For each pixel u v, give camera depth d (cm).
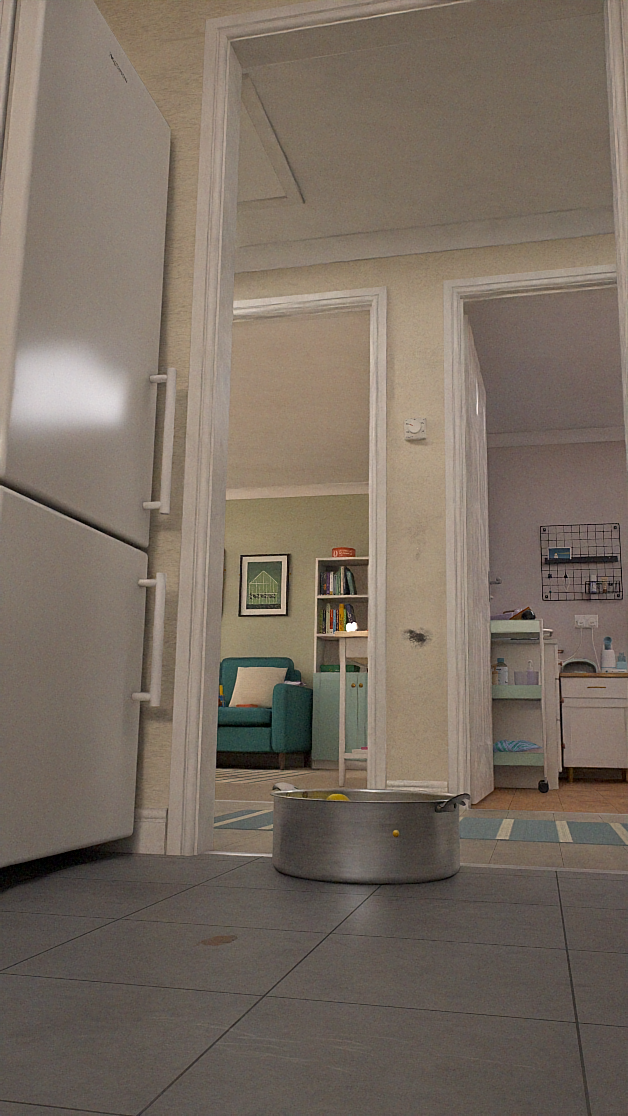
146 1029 80.7
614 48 207.2
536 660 471.2
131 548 195.4
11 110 162.3
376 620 347.2
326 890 153.5
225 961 105.0
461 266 368.3
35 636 156.6
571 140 313.1
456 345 360.6
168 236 226.4
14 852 148.5
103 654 181.1
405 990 94.3
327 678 691.6
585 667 564.5
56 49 169.6
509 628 446.9
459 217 360.8
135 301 200.8
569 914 136.2
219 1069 71.4
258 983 96.0
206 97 229.7
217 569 212.7
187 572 205.9
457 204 352.0
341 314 381.7
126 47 240.7
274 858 172.8
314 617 737.2
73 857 187.9
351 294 375.3
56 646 163.4
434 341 364.7
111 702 183.9
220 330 219.7
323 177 336.3
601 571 590.1
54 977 97.0
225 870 173.8
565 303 430.9
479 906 141.4
